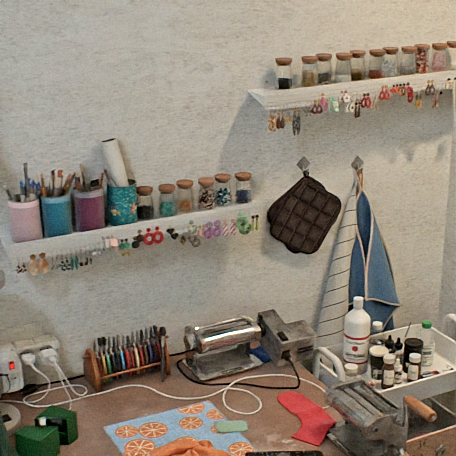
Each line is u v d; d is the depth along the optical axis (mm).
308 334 2608
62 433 2348
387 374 2692
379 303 2937
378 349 2763
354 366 2748
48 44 2302
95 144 2442
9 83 2290
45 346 2528
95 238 2417
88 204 2394
